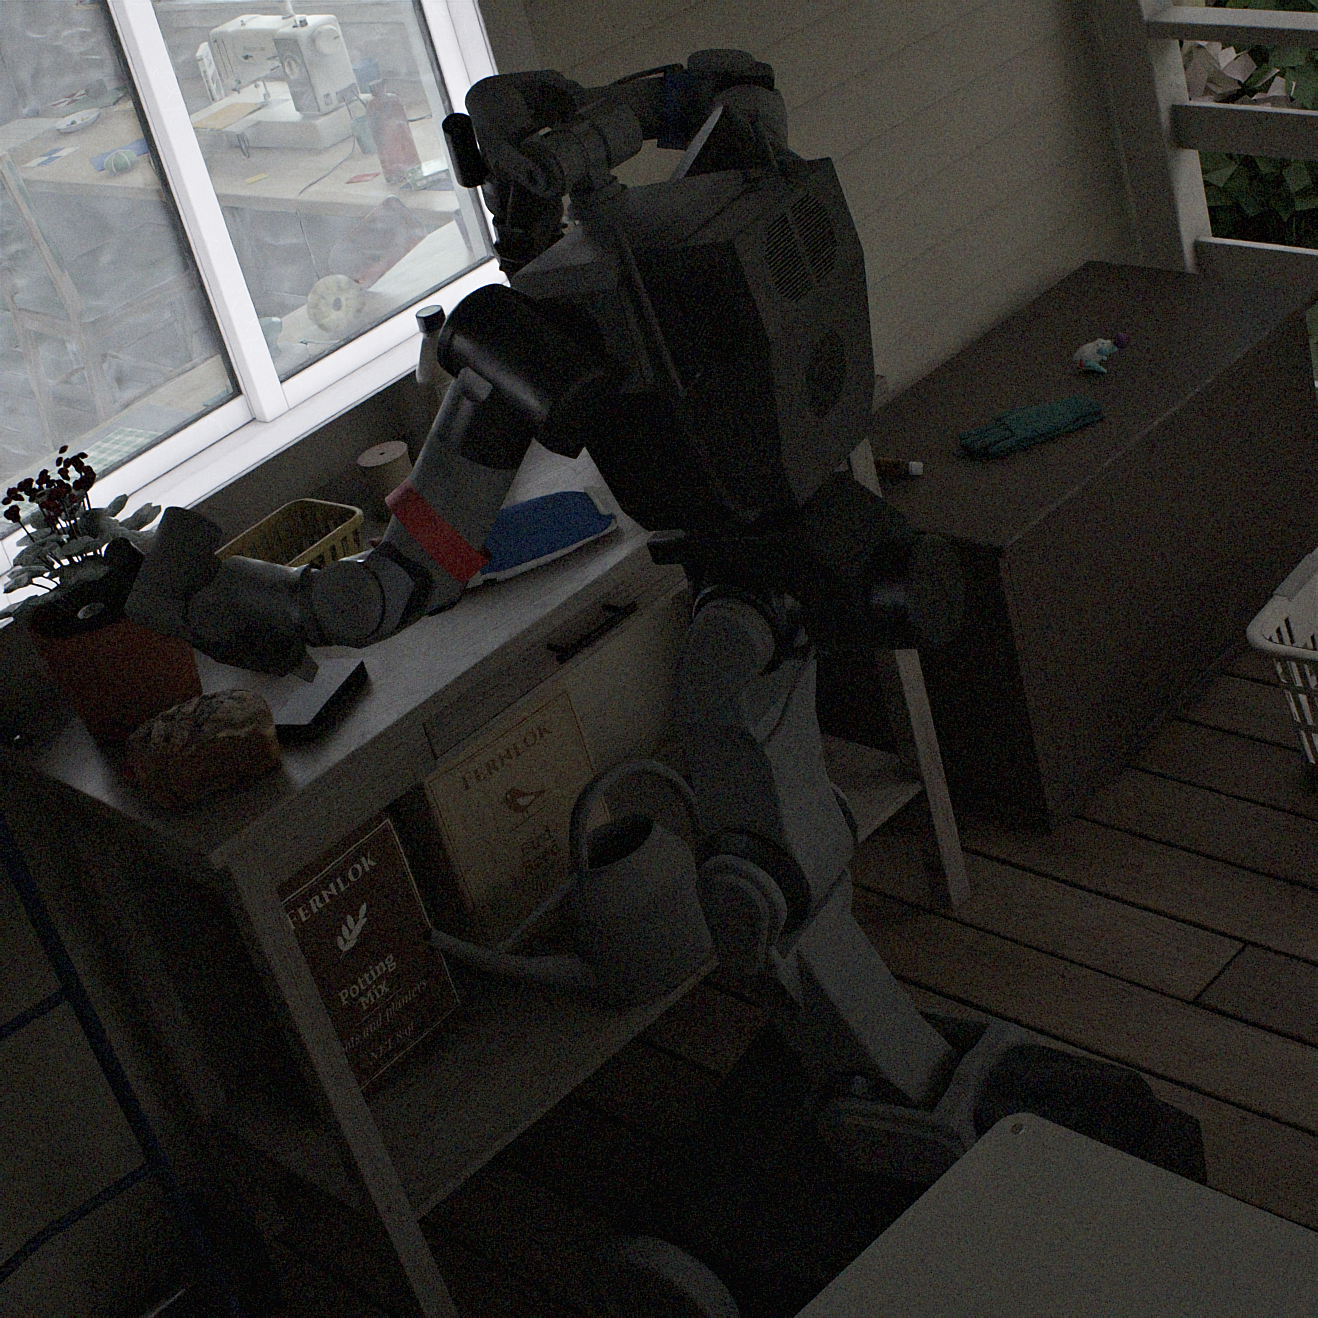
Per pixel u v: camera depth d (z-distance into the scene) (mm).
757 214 2114
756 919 2570
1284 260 4083
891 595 2275
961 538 3378
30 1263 3059
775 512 2334
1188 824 3527
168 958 3127
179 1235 3232
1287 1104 2959
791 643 2367
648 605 2920
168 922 3111
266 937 2600
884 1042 2698
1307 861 3372
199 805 2582
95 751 2756
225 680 2824
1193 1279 1613
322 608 2206
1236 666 3858
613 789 3574
